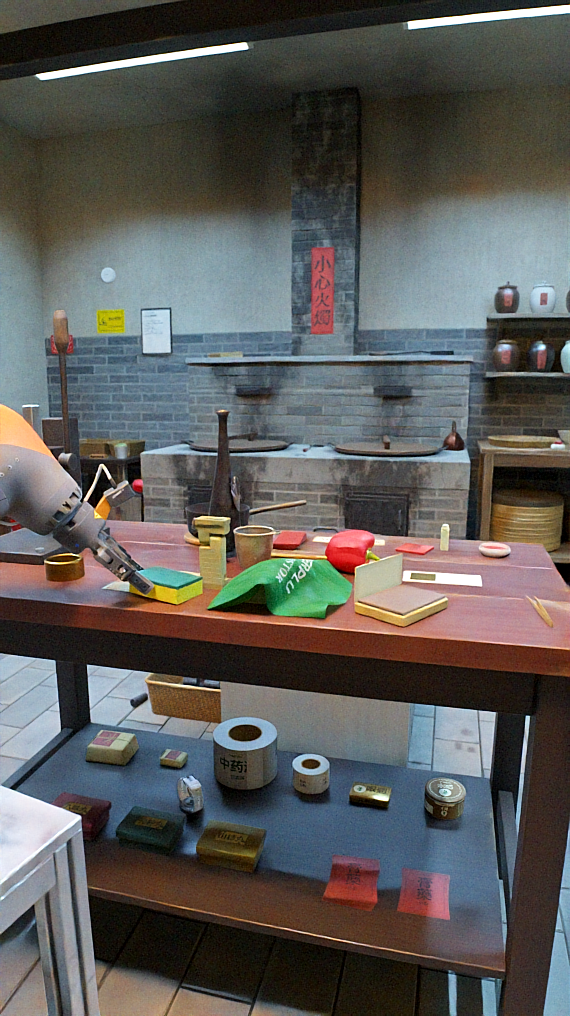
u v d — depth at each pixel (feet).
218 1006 3.840
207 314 14.542
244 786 4.752
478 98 12.370
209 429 14.270
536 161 12.327
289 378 13.619
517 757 4.653
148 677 7.404
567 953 4.198
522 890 3.046
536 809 2.954
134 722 7.258
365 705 5.986
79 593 3.491
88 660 3.502
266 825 4.360
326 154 12.608
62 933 2.108
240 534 3.884
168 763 5.042
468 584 3.635
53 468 3.135
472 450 13.649
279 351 14.292
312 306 13.217
